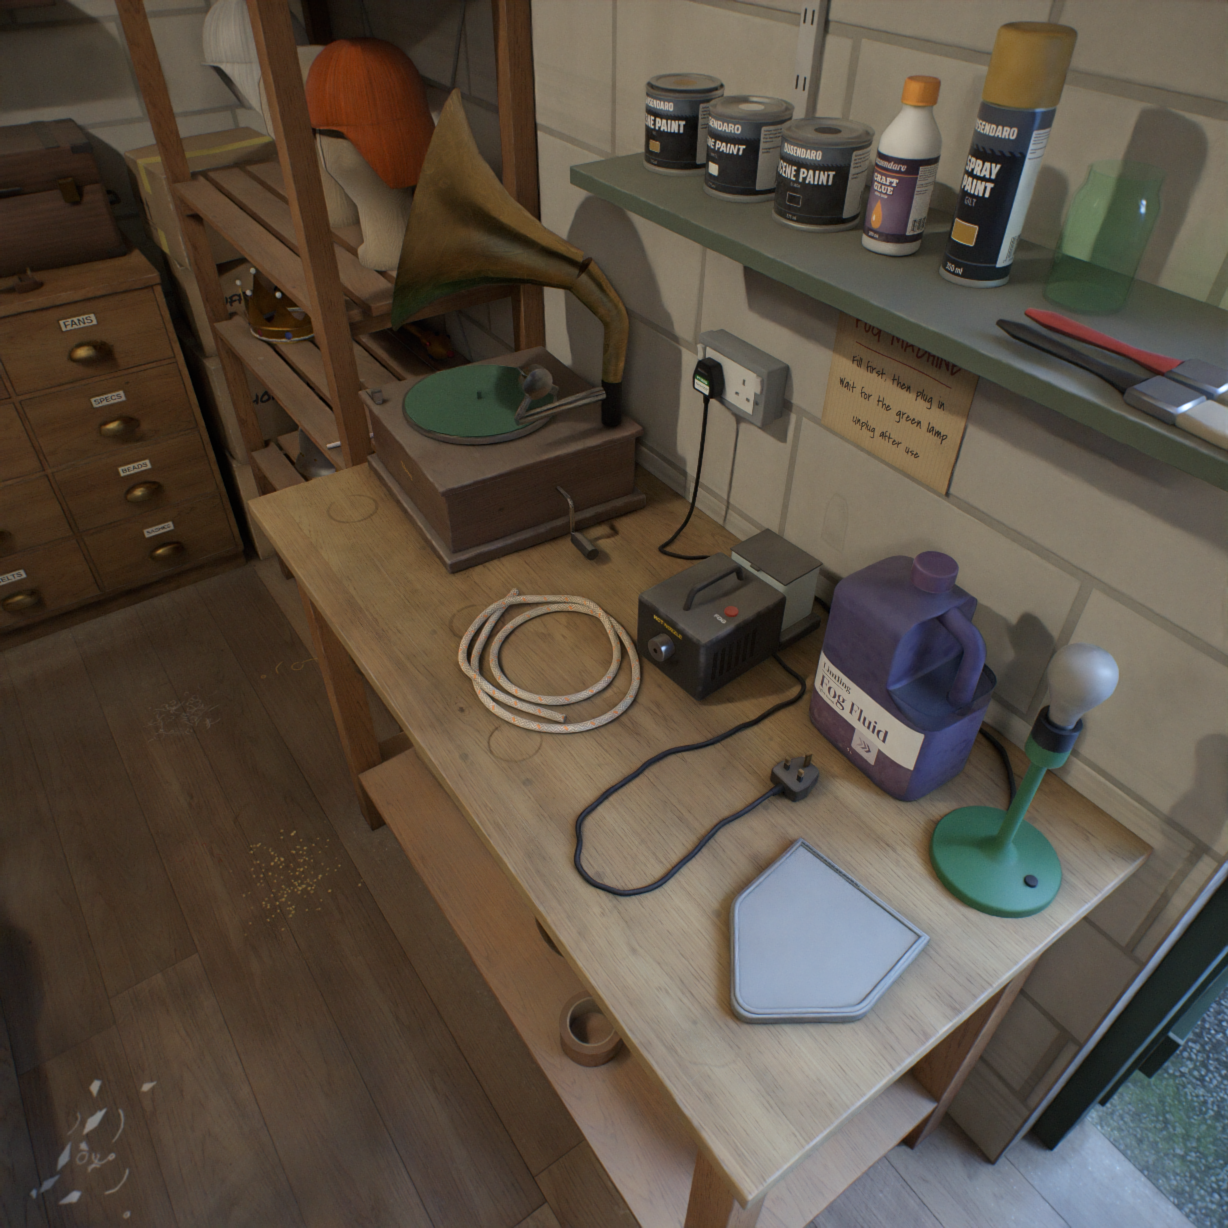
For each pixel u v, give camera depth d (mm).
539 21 1431
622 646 1308
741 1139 826
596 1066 1514
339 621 1344
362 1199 1545
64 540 2443
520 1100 1666
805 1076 868
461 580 1417
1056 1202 1550
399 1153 1599
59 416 2272
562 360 1768
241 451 2595
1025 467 1017
